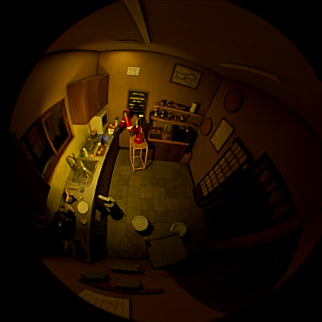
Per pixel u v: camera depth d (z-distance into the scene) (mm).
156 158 2896
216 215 2353
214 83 1832
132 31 346
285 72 169
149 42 654
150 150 2633
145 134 2719
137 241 1510
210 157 2212
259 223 2348
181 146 2677
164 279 490
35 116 268
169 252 953
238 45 268
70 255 371
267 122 936
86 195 1068
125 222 1705
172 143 2559
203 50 646
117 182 2247
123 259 1057
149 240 1012
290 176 607
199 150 2691
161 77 1670
